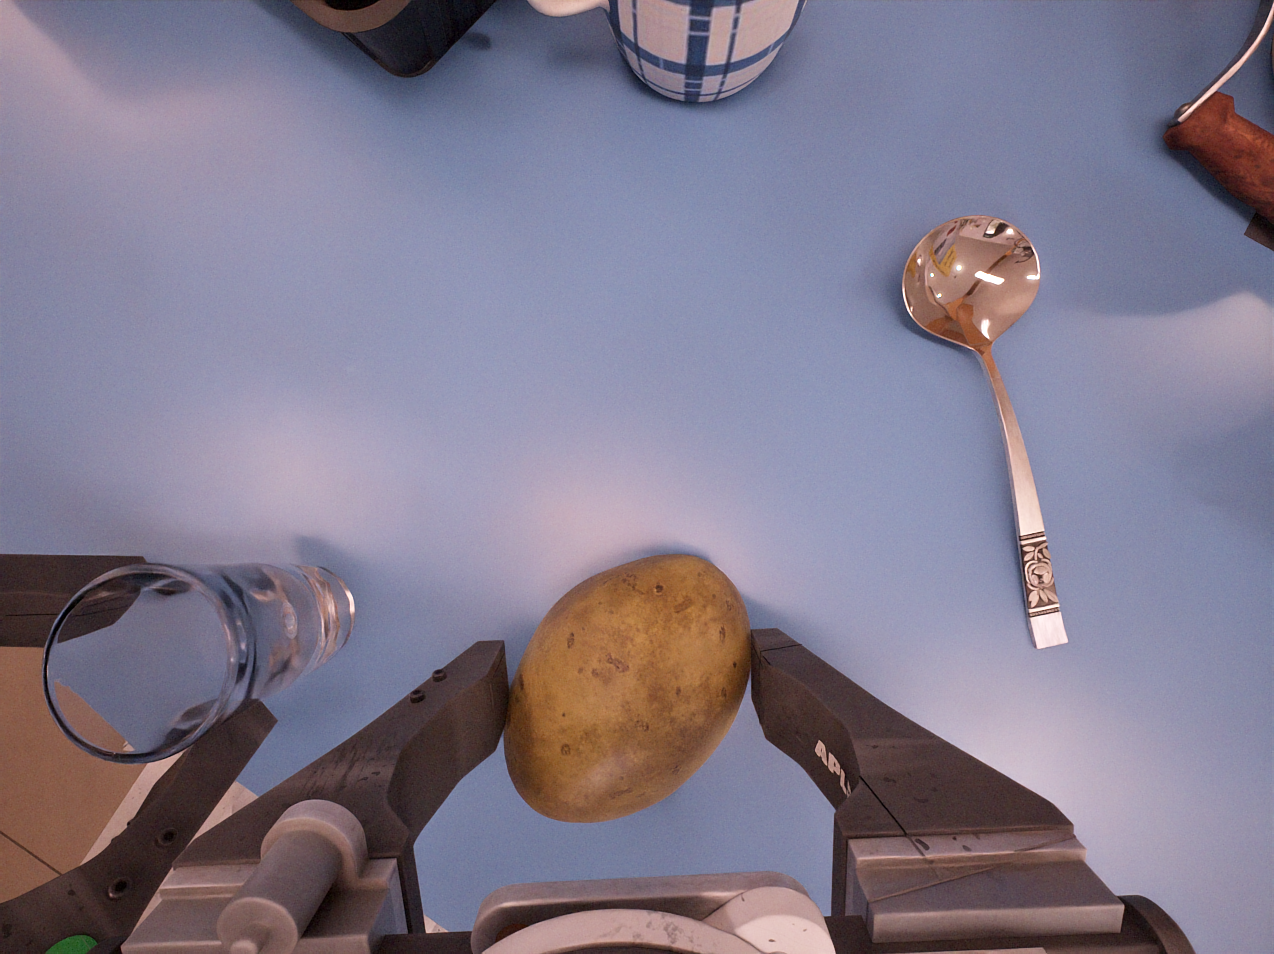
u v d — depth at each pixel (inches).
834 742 5.07
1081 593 8.49
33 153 9.40
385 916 3.54
